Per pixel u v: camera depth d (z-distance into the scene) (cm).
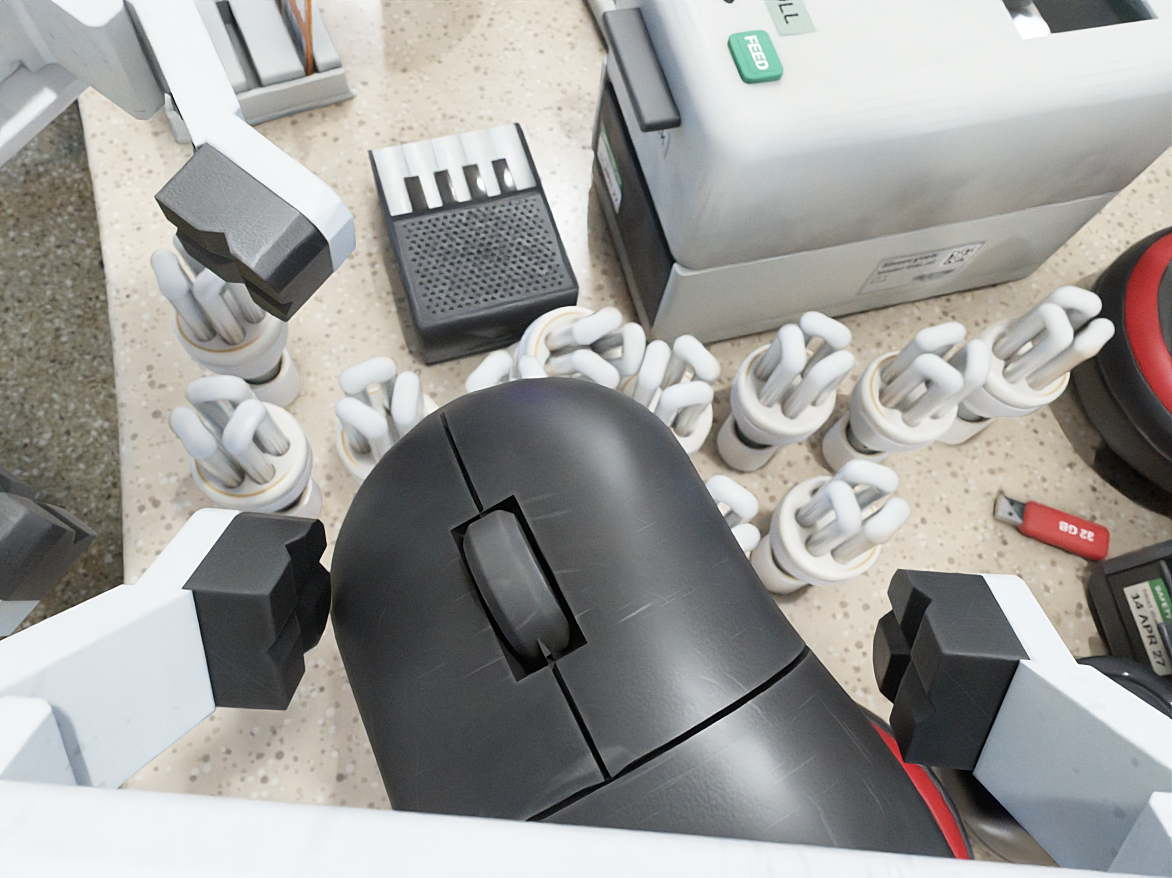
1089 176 38.9
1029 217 41.2
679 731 9.0
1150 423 39.7
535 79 50.9
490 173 43.1
